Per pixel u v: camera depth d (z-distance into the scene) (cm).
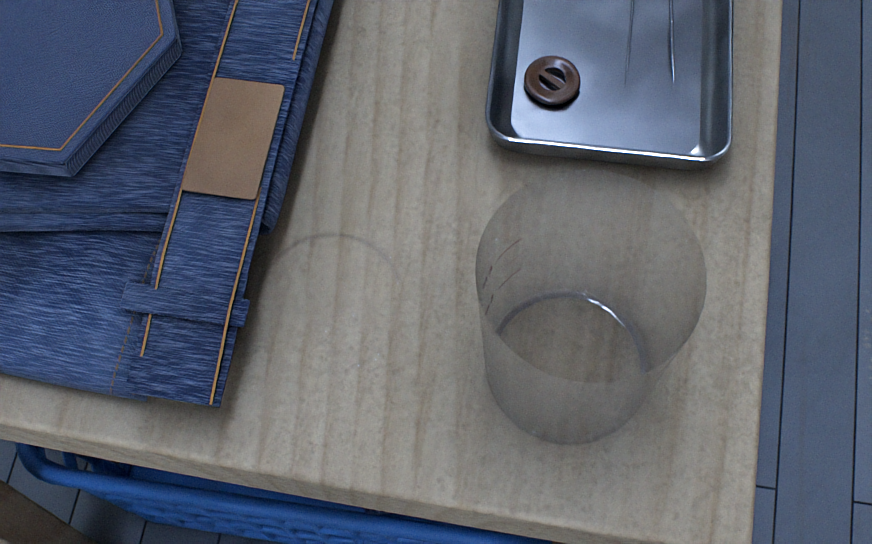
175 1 45.9
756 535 117.7
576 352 42.0
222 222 41.4
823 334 127.1
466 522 41.6
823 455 121.1
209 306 40.2
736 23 48.2
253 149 42.4
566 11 48.4
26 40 43.5
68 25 43.8
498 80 46.1
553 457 40.3
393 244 44.0
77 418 41.3
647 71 47.0
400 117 46.5
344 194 45.0
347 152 45.8
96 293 41.4
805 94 140.8
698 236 43.9
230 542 118.7
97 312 41.2
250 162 42.2
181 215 41.6
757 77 47.0
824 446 121.5
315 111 46.7
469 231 44.2
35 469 96.7
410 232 44.2
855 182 135.3
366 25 48.5
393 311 42.8
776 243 132.1
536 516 39.4
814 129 138.6
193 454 40.7
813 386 124.5
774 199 134.5
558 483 39.9
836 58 143.0
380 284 43.3
